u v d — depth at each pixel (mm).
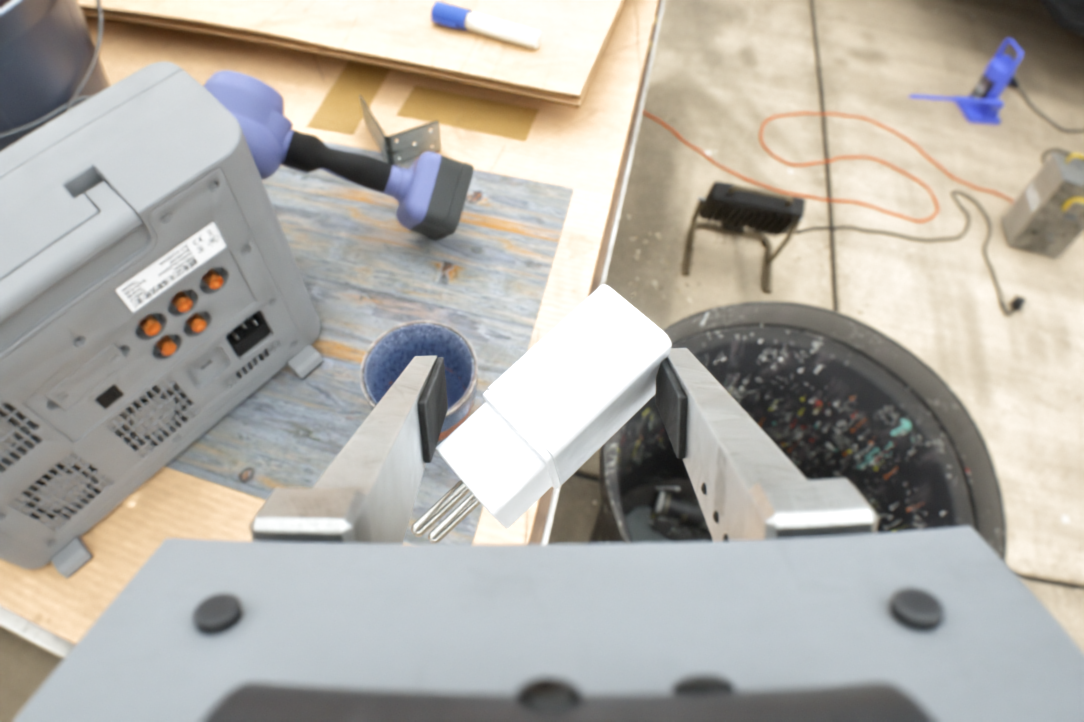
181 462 504
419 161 562
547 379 168
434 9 756
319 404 533
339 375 549
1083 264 1746
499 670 68
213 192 386
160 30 881
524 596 80
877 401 937
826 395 1011
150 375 432
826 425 1051
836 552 82
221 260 424
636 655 69
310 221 654
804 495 98
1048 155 2033
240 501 486
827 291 1701
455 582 83
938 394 859
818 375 992
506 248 629
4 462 381
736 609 74
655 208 1887
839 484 100
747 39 2406
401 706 52
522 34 726
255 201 419
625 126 734
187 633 75
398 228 647
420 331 502
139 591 83
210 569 88
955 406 835
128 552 462
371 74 800
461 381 522
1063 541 1280
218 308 447
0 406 347
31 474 392
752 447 122
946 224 1841
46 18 566
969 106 2143
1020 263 1751
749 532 103
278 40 779
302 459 505
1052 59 2393
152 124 385
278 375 550
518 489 164
